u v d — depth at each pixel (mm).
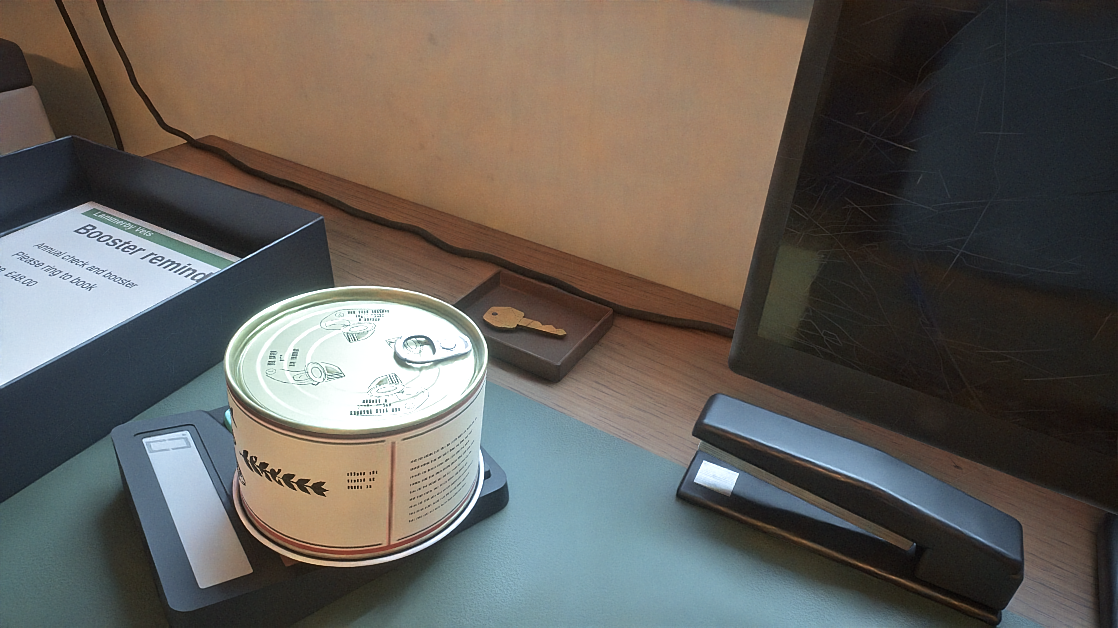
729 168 473
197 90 732
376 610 294
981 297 219
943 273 221
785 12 412
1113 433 216
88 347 346
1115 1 177
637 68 474
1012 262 211
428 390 282
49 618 287
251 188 615
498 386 413
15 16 843
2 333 424
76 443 355
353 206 595
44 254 496
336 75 621
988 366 226
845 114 217
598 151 519
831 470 305
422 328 319
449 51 547
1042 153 196
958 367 231
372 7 566
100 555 311
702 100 461
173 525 288
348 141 651
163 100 771
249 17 643
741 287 510
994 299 217
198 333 400
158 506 294
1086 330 208
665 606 301
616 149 511
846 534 329
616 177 522
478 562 315
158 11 705
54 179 550
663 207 513
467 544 322
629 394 412
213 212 514
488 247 547
